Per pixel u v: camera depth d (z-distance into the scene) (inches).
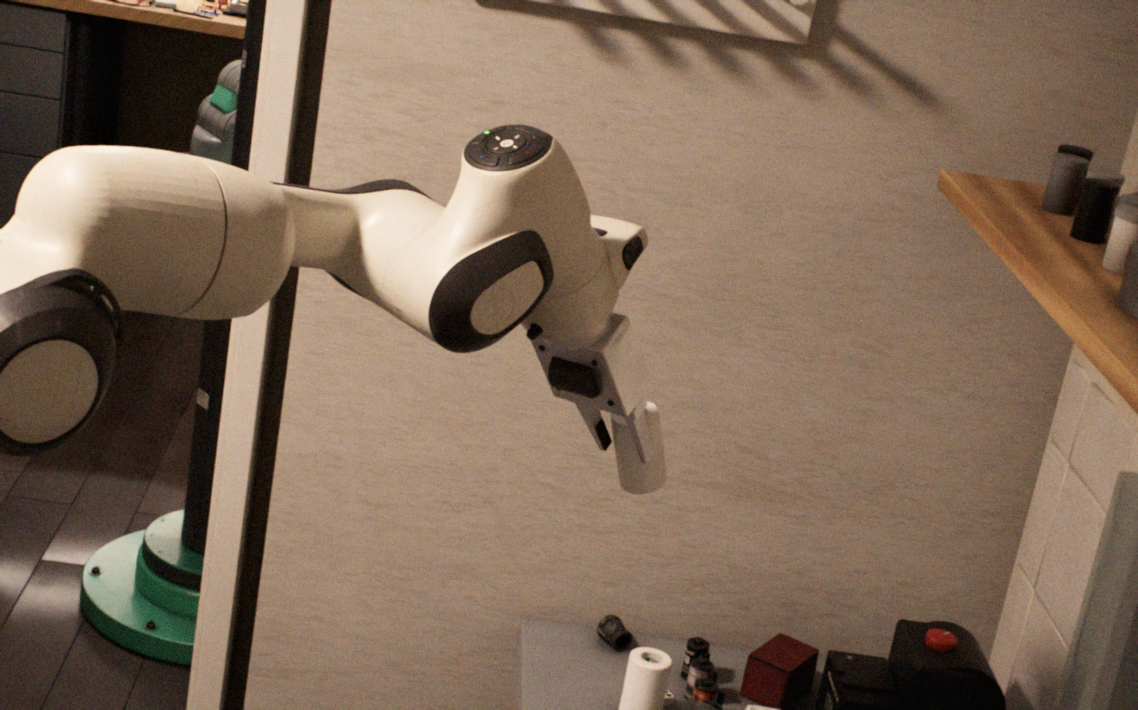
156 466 173.10
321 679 84.76
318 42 79.45
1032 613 79.89
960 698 74.88
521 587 83.50
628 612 84.04
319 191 56.48
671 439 81.33
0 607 144.10
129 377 192.84
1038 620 79.05
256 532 86.86
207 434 142.65
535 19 75.19
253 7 132.74
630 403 62.17
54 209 45.80
